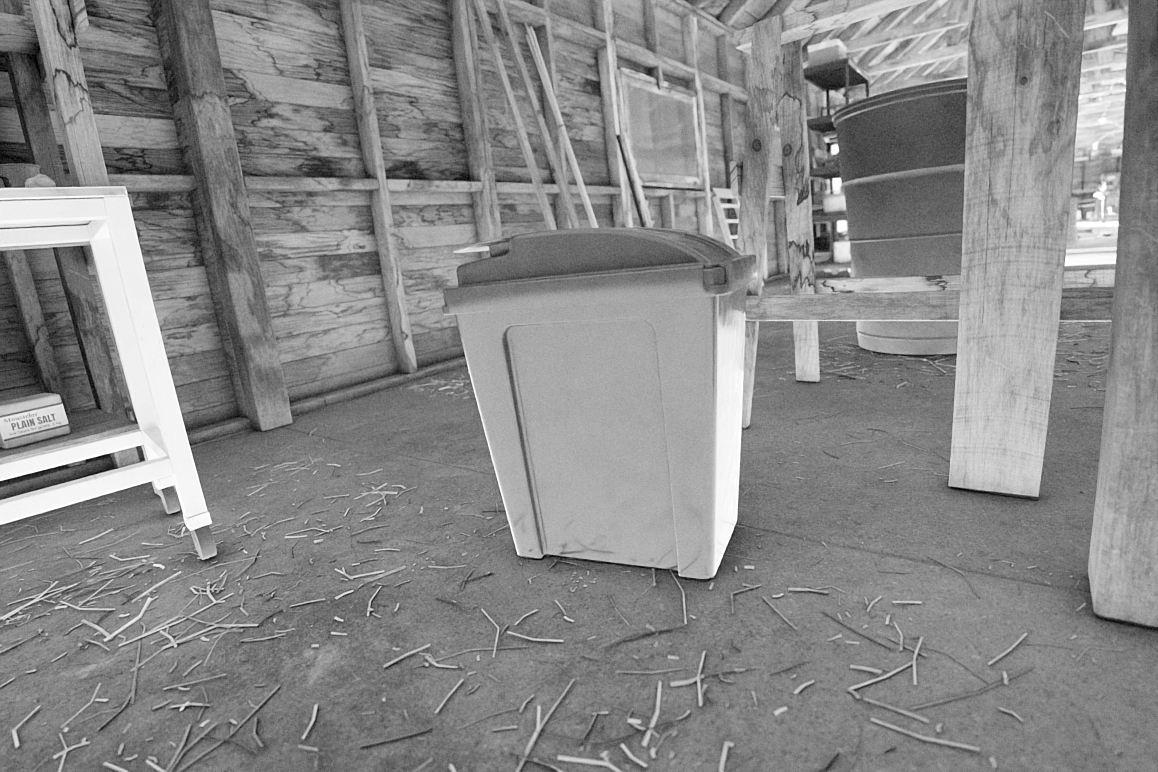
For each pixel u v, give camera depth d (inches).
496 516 43.46
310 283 88.40
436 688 25.78
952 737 20.17
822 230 284.86
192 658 29.25
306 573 37.43
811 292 67.03
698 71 178.78
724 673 24.91
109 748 23.49
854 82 217.14
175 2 65.42
